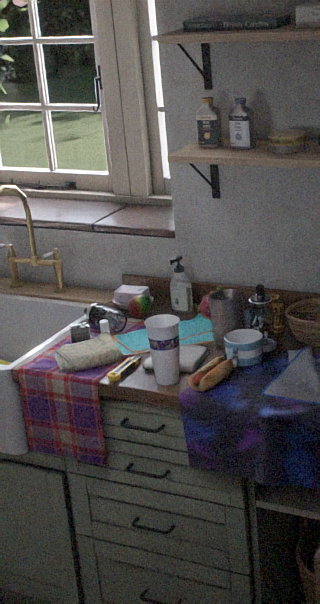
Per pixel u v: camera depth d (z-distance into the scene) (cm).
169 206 351.4
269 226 308.8
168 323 273.8
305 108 290.8
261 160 277.7
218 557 281.7
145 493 286.5
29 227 344.3
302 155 276.6
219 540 280.3
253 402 258.3
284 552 293.4
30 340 350.5
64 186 373.8
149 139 353.5
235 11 291.0
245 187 308.2
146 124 350.9
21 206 368.1
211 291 309.4
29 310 346.3
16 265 353.9
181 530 285.6
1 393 297.0
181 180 317.9
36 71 367.2
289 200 302.8
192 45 300.8
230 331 286.7
